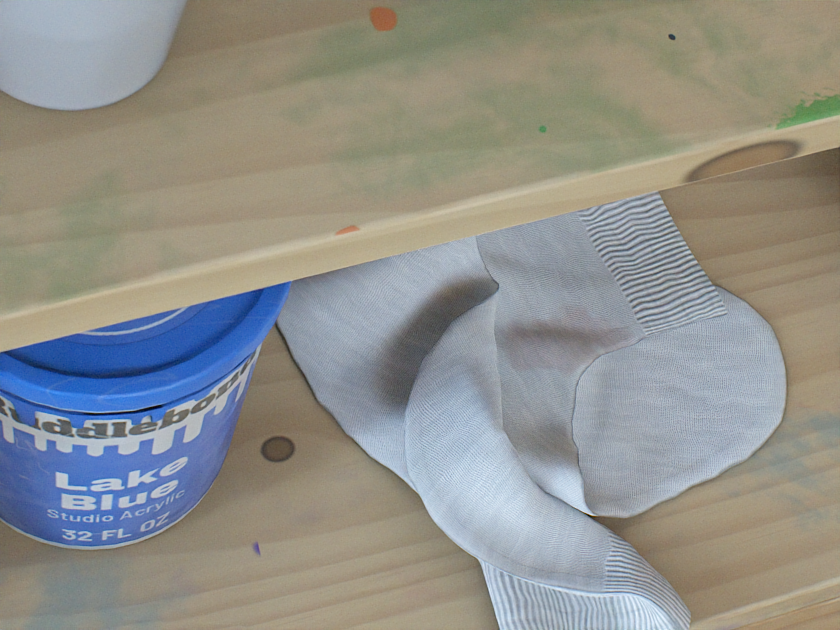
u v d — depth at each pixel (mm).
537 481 771
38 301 525
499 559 755
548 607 758
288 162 555
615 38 589
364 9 583
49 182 543
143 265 534
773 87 588
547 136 570
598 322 824
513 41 584
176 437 689
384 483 783
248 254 540
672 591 762
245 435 786
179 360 652
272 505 773
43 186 542
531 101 575
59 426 666
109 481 702
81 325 538
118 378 644
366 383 796
